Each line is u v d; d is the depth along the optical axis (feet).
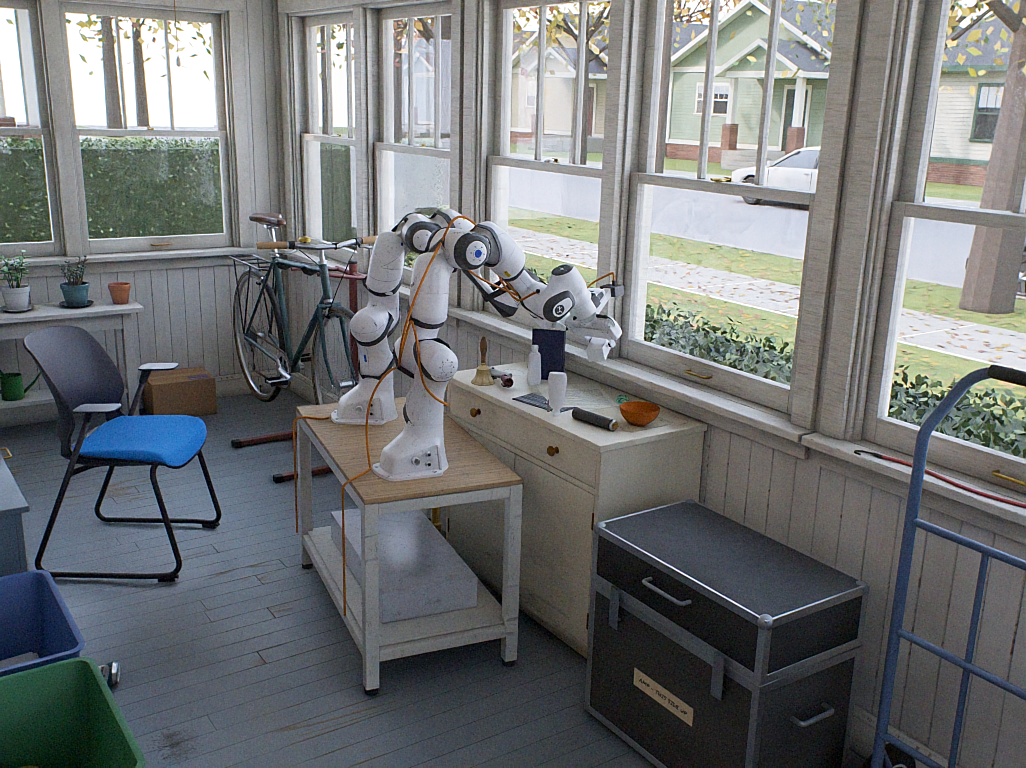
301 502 11.913
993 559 7.794
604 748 8.993
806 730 8.027
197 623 10.888
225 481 14.815
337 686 9.807
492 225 9.633
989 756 8.054
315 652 10.386
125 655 10.252
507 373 11.360
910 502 7.149
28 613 9.610
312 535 11.924
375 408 11.196
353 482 9.495
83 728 8.243
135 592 11.519
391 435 10.826
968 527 7.931
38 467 15.162
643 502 9.956
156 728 9.110
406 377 15.485
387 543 10.986
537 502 10.489
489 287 11.226
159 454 11.475
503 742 9.033
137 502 13.989
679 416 10.352
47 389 16.726
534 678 10.032
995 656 7.891
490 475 9.767
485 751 8.904
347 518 11.599
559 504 10.162
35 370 16.980
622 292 10.817
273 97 18.081
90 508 13.754
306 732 9.100
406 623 10.009
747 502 9.854
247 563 12.283
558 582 10.359
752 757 7.709
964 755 8.238
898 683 8.672
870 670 8.897
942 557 8.156
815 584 7.997
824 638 7.865
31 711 8.017
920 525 7.118
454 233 9.417
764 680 7.554
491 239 9.589
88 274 17.075
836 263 8.628
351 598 10.472
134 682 9.796
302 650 10.417
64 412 11.448
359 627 9.986
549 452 10.015
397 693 9.719
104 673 9.672
